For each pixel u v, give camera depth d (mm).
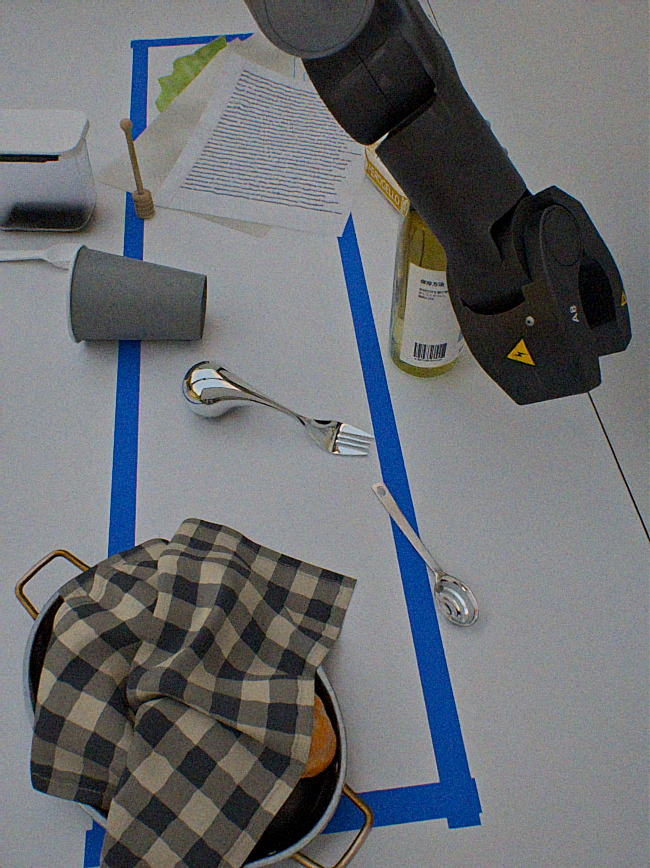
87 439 659
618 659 543
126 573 517
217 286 772
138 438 660
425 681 534
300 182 870
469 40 944
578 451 650
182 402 683
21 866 469
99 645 483
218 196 856
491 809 486
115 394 689
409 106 464
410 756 505
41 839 478
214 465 643
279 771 460
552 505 618
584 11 627
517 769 500
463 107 461
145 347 722
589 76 629
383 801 489
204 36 1068
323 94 456
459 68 998
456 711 522
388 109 460
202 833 435
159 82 964
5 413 676
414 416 673
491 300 517
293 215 836
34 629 524
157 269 686
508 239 483
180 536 574
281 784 457
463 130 461
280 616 527
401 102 458
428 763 503
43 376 702
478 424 667
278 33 413
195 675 471
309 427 652
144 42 1059
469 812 485
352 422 669
